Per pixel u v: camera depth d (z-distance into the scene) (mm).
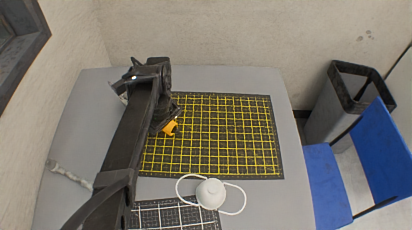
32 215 484
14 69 410
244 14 936
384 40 946
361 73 1119
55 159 578
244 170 584
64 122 655
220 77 780
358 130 790
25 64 462
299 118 1614
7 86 391
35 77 529
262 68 817
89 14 831
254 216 516
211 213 517
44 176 542
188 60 1173
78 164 575
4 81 380
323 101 1226
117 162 222
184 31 1018
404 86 991
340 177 861
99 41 987
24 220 447
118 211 174
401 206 1173
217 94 731
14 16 444
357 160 1410
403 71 990
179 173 575
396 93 1065
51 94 630
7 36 492
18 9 429
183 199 535
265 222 507
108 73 785
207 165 590
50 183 532
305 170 587
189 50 1117
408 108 967
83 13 775
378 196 645
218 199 506
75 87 745
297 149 625
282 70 1224
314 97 1414
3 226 376
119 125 275
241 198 543
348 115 1005
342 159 1417
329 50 1073
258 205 532
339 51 1069
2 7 418
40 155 566
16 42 475
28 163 500
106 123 658
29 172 500
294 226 498
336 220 751
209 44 1086
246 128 659
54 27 589
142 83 376
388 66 1105
